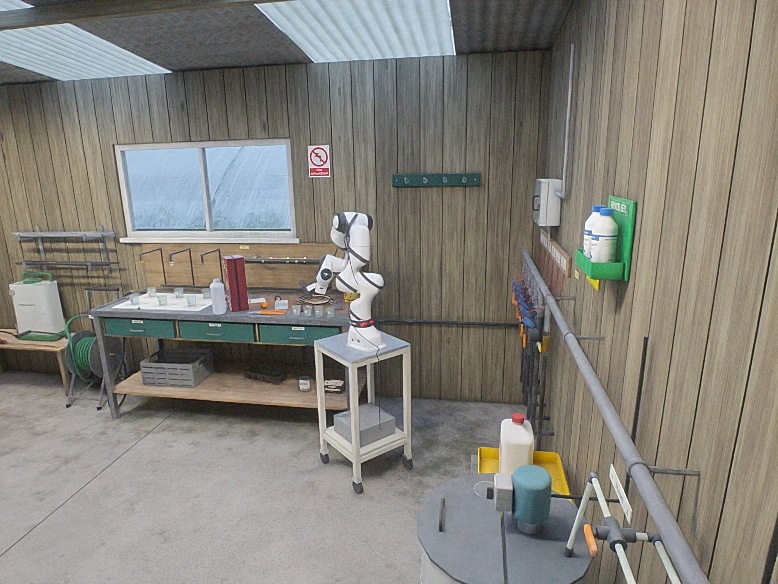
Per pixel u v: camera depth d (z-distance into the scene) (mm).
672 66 1093
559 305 2498
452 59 3085
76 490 2709
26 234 3821
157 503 2598
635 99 1354
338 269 2924
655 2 1204
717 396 857
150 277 3848
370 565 2171
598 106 1777
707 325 903
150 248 3783
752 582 724
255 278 3689
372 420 2777
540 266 3264
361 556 2223
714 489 854
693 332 961
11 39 2777
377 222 3451
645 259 1249
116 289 3779
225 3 2170
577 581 1186
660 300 1140
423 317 3557
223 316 3108
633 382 1315
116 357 3843
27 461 2986
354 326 2629
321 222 3510
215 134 3482
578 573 1199
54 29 2639
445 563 1242
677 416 1024
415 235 3415
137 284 3911
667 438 1072
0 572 2142
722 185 859
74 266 3975
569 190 2306
